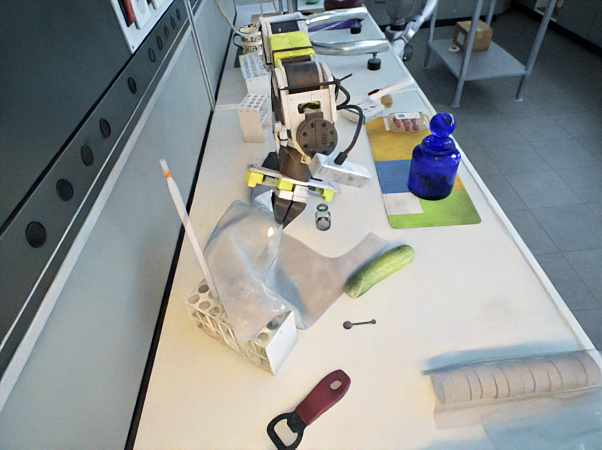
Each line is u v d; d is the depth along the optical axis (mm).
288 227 861
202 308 653
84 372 461
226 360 636
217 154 1105
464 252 771
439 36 4196
